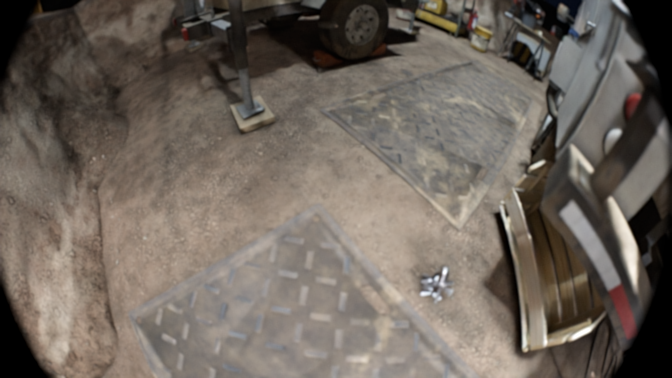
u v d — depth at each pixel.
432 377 0.487
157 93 1.390
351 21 1.409
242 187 0.904
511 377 0.417
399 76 1.575
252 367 0.502
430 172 1.001
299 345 0.565
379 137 1.119
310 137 1.098
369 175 0.976
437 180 0.975
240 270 0.697
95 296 0.454
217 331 0.558
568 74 0.533
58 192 0.513
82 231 0.567
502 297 0.643
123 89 1.524
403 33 2.432
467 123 1.279
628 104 0.137
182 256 0.701
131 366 0.379
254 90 1.350
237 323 0.586
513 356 0.476
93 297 0.441
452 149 1.111
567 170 0.310
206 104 1.261
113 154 0.965
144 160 0.966
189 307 0.590
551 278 0.595
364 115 1.221
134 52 1.632
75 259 0.452
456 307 0.641
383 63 1.702
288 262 0.730
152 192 0.852
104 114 0.994
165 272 0.652
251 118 1.111
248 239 0.773
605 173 0.203
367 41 1.595
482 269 0.724
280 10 1.244
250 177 0.937
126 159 0.966
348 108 1.252
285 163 0.993
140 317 0.521
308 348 0.561
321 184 0.935
